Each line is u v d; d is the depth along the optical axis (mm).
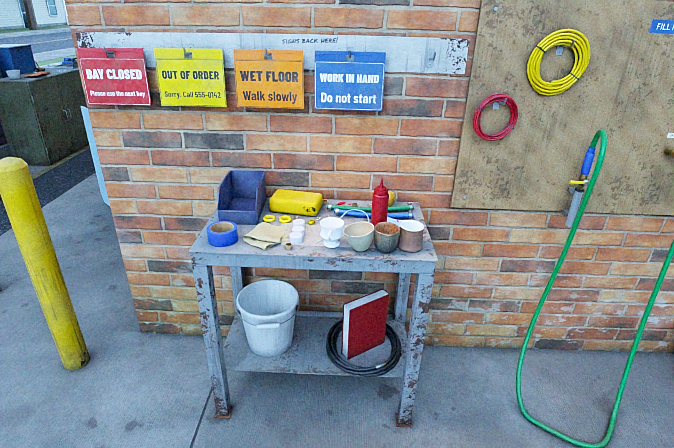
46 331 2160
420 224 1405
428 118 1616
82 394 1814
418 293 1416
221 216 1531
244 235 1432
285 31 1496
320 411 1774
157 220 1866
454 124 1622
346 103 1558
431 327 2077
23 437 1617
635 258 1857
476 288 1962
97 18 1497
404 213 1600
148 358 2016
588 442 1651
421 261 1359
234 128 1664
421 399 1837
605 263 1875
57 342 1855
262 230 1479
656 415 1762
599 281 1919
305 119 1637
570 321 2029
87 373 1921
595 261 1872
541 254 1866
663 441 1650
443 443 1648
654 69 1481
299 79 1528
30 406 1747
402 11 1452
